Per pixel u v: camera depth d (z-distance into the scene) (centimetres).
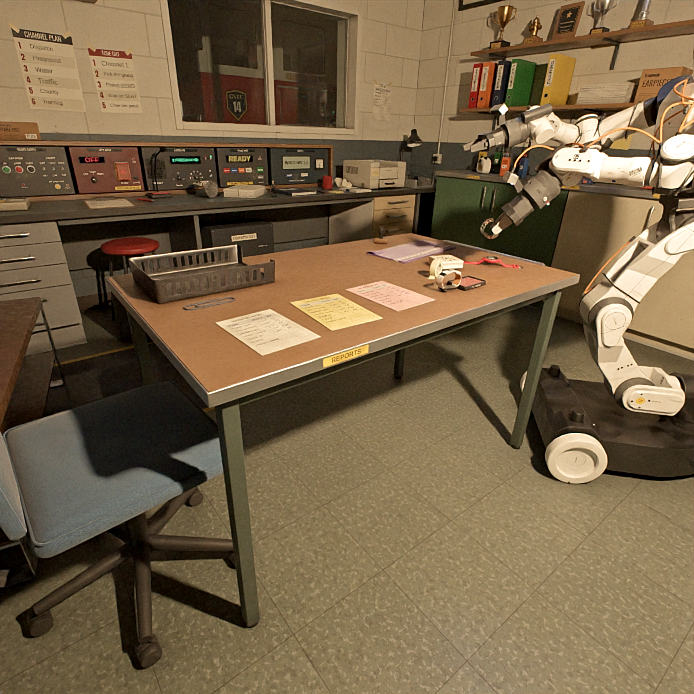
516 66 302.8
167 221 307.3
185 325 98.7
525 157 311.3
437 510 147.0
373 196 332.0
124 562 126.3
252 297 116.6
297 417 193.3
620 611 116.9
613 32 256.1
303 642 107.7
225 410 80.6
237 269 119.4
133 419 111.7
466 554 131.7
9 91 238.4
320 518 142.7
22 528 76.7
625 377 163.0
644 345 272.2
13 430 107.9
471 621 113.5
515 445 176.4
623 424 165.9
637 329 268.7
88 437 104.8
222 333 95.3
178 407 116.3
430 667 103.3
